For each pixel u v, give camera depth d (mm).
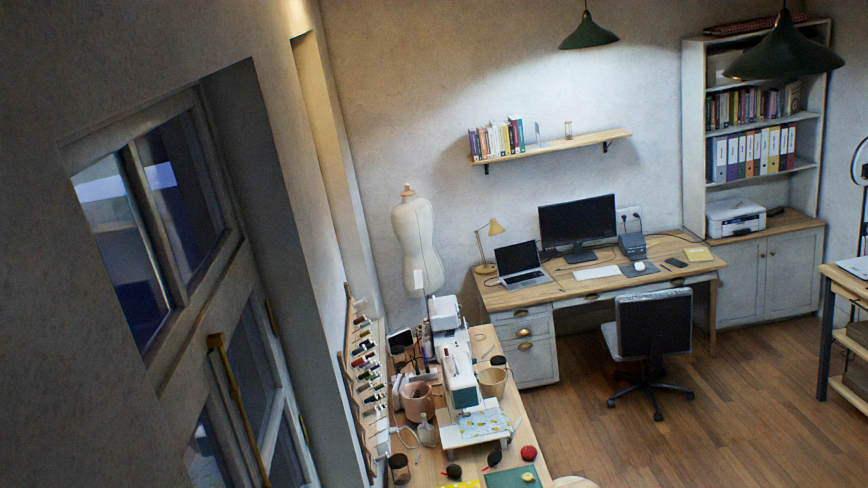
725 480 3396
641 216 4693
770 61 1940
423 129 4330
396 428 2824
